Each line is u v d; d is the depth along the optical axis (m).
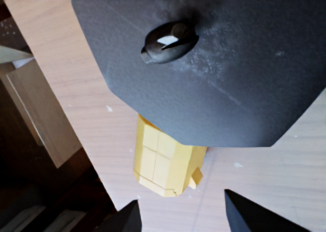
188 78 0.124
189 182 0.220
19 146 1.934
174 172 0.204
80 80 0.258
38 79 1.195
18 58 1.237
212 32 0.111
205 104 0.126
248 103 0.118
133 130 0.257
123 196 0.305
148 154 0.203
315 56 0.100
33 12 0.247
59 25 0.241
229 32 0.108
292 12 0.097
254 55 0.108
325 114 0.180
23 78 1.153
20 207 1.958
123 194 0.304
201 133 0.134
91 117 0.273
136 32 0.125
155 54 0.111
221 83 0.119
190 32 0.111
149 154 0.203
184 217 0.279
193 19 0.112
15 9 0.254
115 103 0.252
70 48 0.246
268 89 0.112
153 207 0.292
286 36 0.101
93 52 0.140
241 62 0.111
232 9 0.104
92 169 1.622
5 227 1.759
